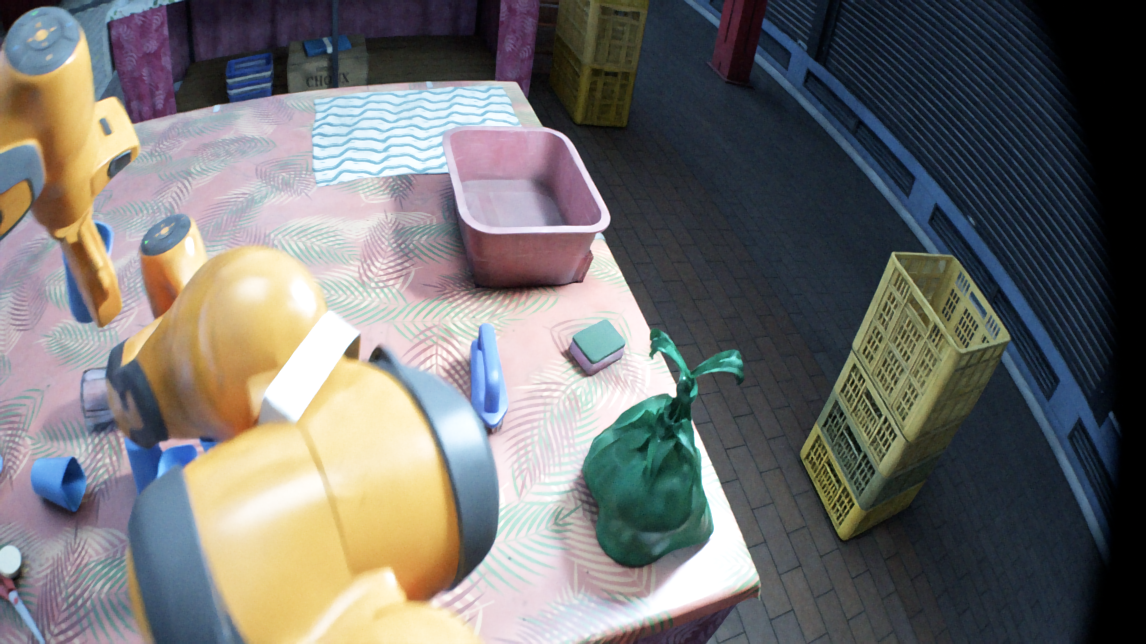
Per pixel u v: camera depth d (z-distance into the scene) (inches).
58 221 16.91
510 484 36.64
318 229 49.75
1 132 11.80
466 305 45.75
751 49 187.71
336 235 49.44
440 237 50.56
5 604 26.23
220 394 11.66
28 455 32.64
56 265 44.50
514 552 33.92
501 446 38.27
